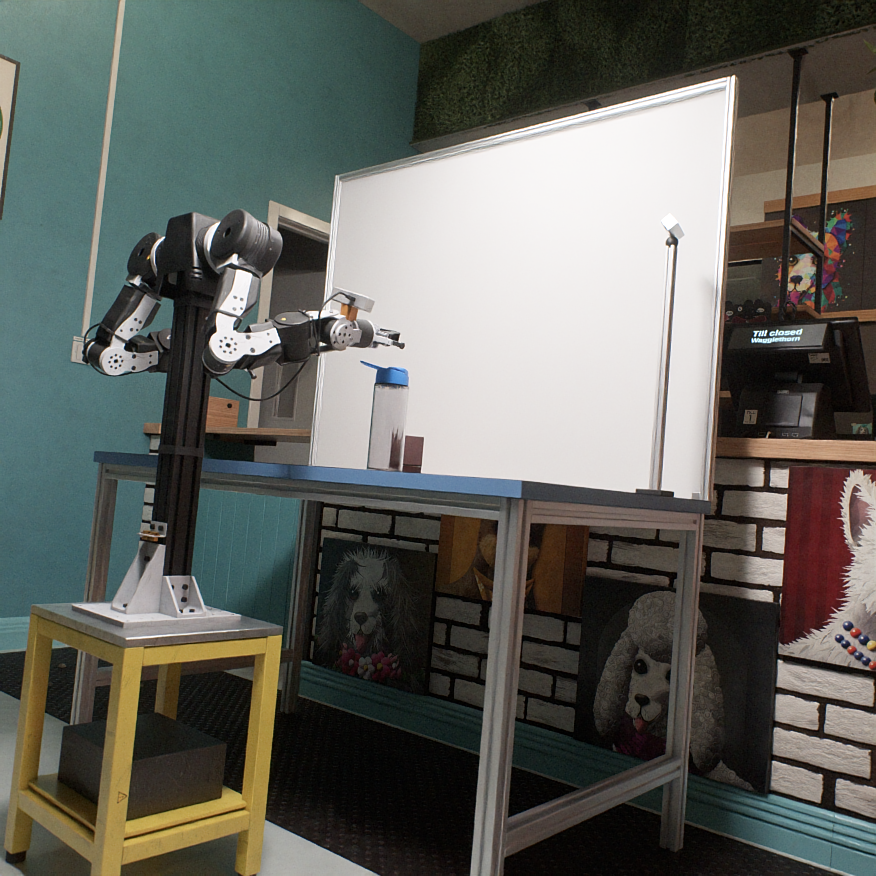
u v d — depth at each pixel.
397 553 2.763
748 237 3.869
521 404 2.289
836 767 1.902
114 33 3.626
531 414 2.265
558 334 2.237
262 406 5.549
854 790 1.875
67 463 3.515
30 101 3.366
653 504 1.710
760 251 4.058
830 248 6.190
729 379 2.402
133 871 1.599
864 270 6.028
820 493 1.960
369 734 2.595
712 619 2.089
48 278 3.437
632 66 4.163
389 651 2.742
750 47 3.800
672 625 2.152
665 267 1.828
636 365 2.083
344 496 1.630
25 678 1.616
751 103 4.188
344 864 1.703
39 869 1.576
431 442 2.479
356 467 2.665
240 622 1.627
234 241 1.518
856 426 5.962
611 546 2.314
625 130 2.170
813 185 6.320
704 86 2.025
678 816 1.857
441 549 2.649
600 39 4.284
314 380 5.301
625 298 2.121
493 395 2.352
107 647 1.428
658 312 2.060
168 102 3.830
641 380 2.070
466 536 2.593
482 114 4.732
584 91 4.339
